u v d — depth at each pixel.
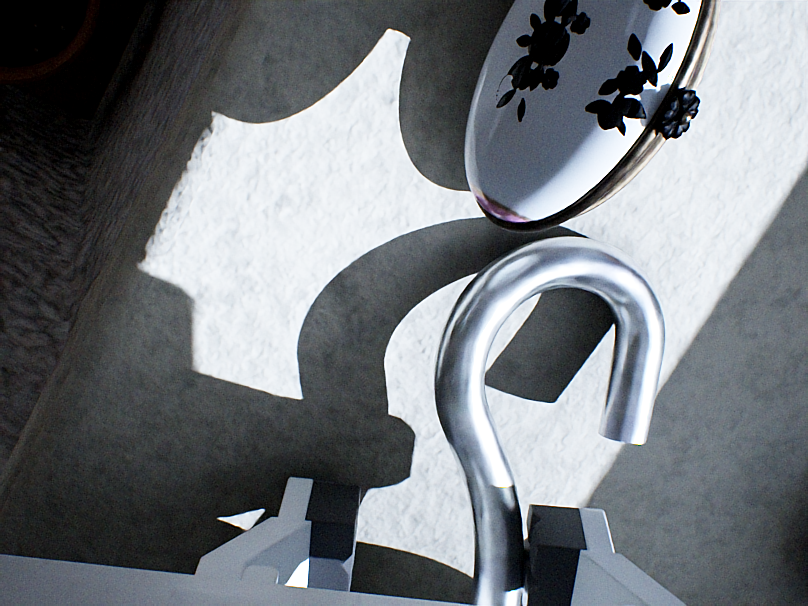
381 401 0.227
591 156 0.170
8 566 0.171
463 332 0.208
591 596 0.202
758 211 0.228
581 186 0.173
